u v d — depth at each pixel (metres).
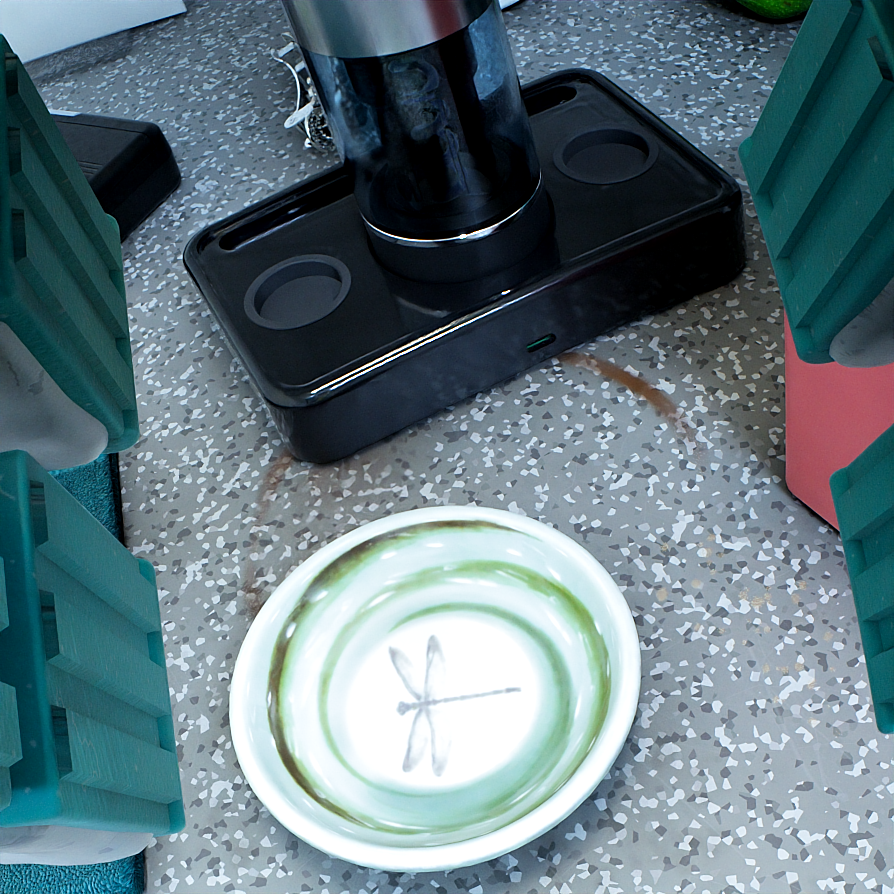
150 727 0.081
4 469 0.060
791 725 0.279
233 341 0.348
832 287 0.075
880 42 0.058
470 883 0.287
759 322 0.332
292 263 0.357
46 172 0.068
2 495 0.060
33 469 0.062
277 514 0.352
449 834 0.279
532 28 0.429
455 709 0.297
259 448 0.365
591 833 0.283
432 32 0.262
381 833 0.283
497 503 0.331
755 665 0.288
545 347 0.340
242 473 0.363
